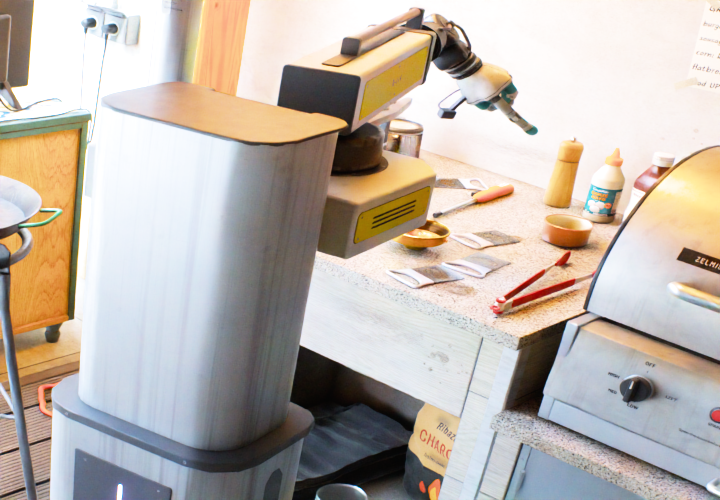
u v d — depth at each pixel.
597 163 2.486
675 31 2.288
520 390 1.948
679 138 2.349
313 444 2.643
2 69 2.916
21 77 3.004
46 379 3.124
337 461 2.605
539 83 2.521
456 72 1.965
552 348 1.960
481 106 2.006
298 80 1.444
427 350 2.002
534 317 1.913
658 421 1.772
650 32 2.323
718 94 2.269
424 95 2.723
